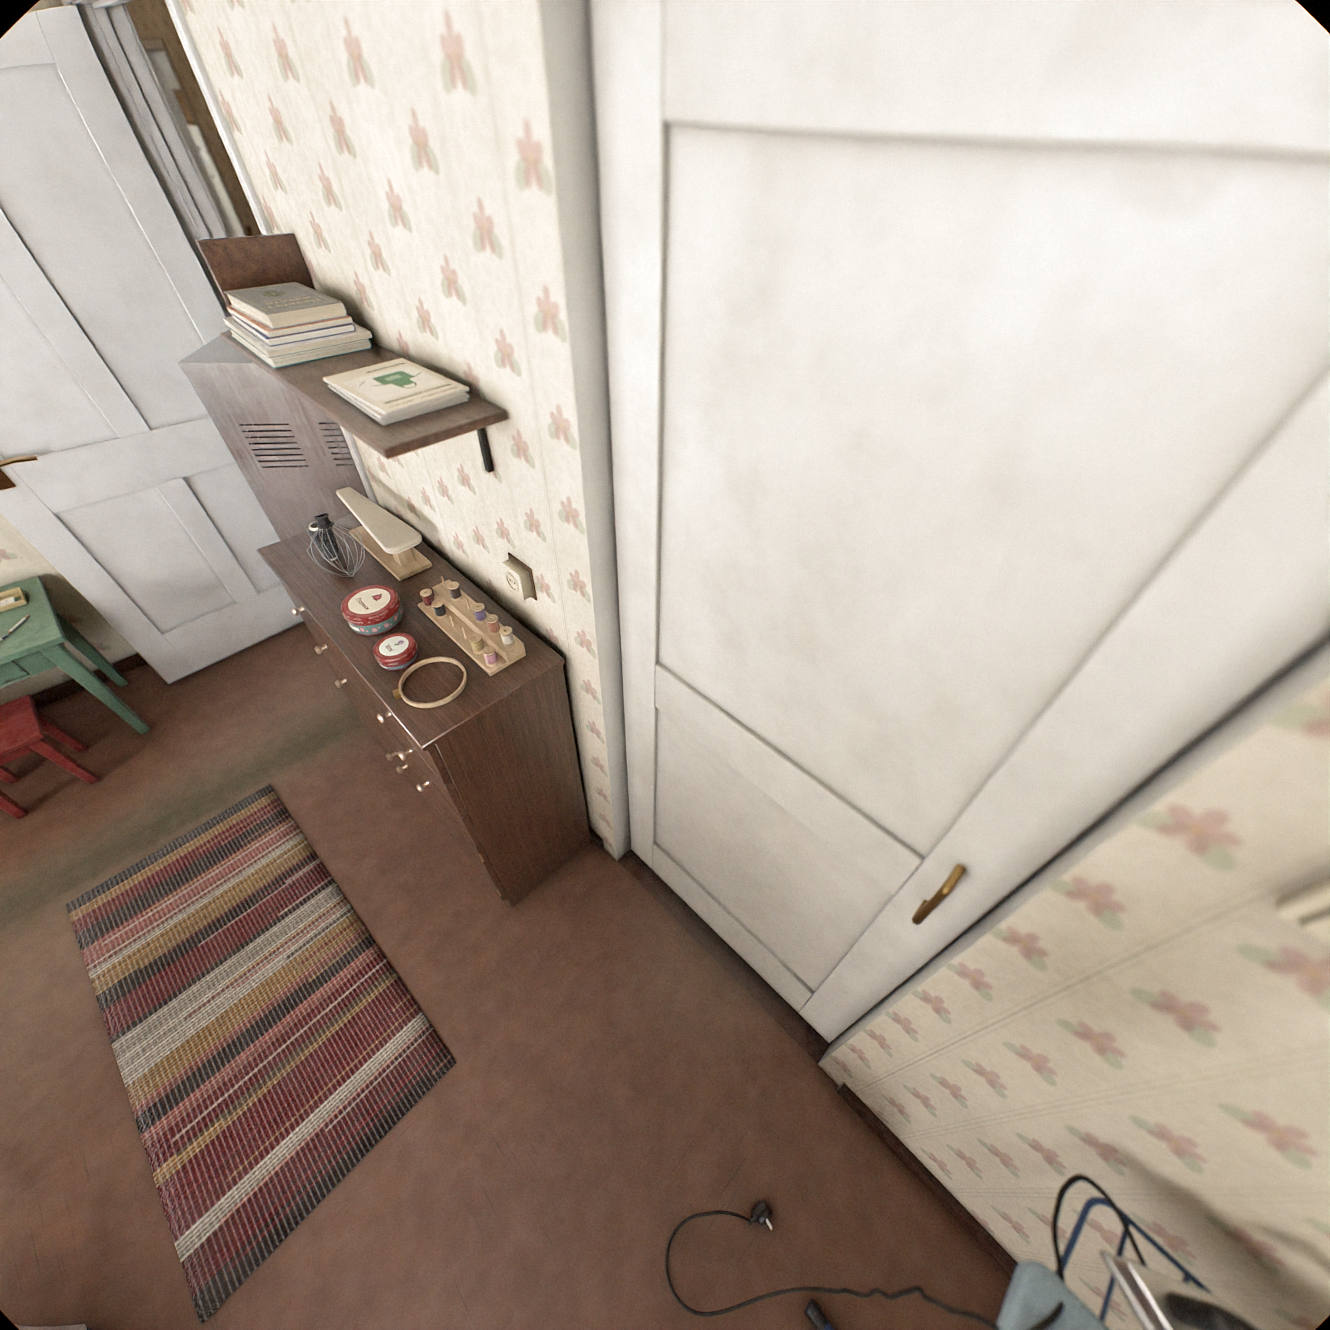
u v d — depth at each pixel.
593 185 0.682
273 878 1.883
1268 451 0.399
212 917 1.792
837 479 0.669
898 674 0.754
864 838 0.975
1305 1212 0.638
